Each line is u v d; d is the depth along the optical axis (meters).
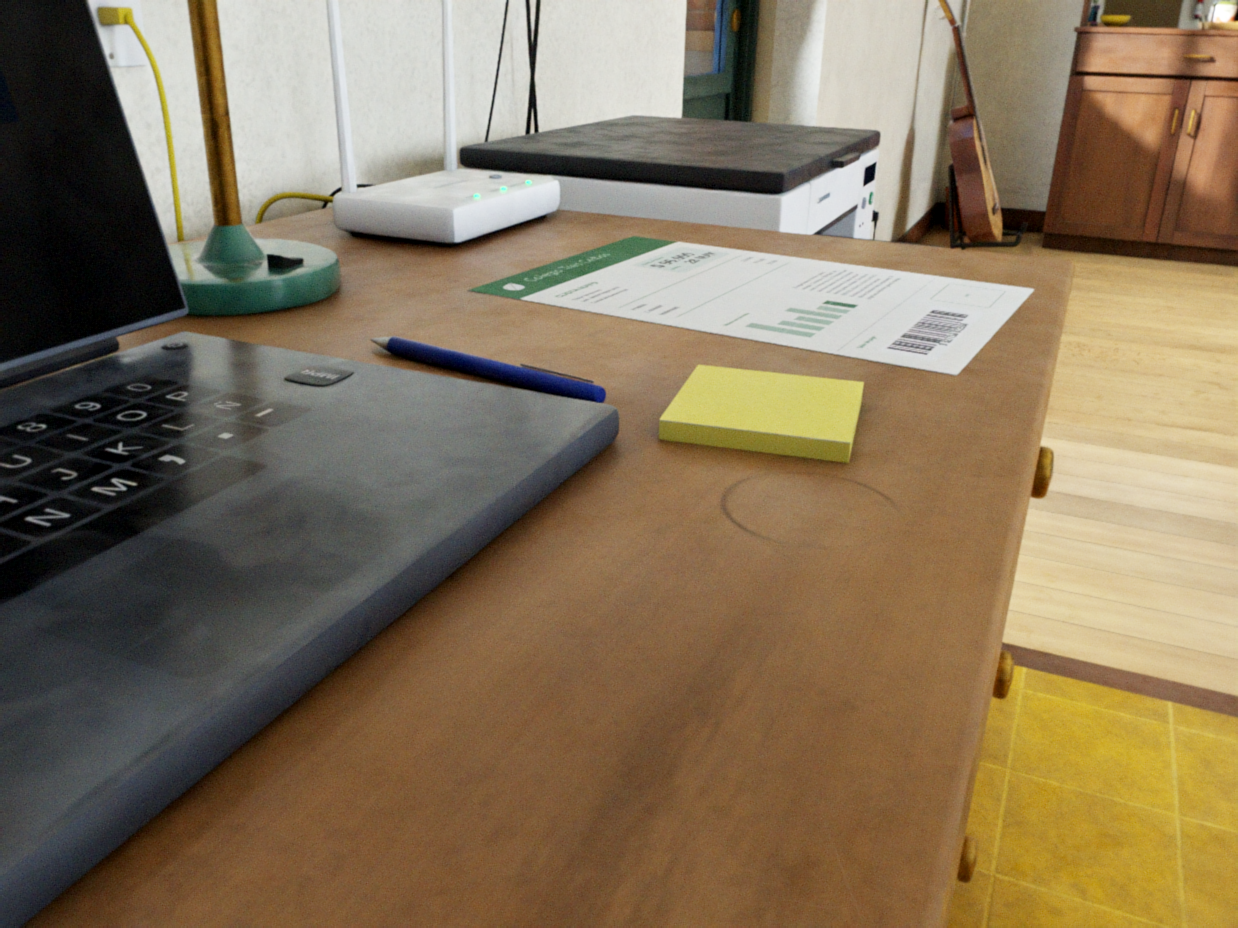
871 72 3.211
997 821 1.302
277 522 0.318
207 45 0.577
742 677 0.276
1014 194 4.965
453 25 1.159
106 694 0.237
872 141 1.198
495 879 0.210
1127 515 2.123
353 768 0.240
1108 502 2.179
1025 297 0.663
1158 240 4.397
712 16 3.473
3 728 0.225
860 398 0.460
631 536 0.349
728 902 0.206
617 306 0.620
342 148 0.773
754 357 0.535
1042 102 4.786
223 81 0.589
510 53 1.278
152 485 0.340
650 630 0.296
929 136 4.527
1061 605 1.789
